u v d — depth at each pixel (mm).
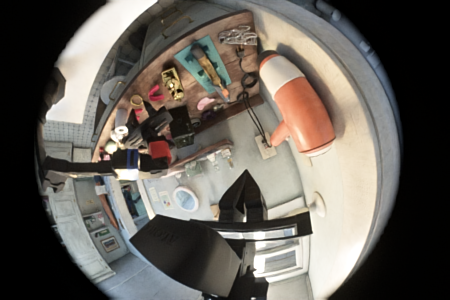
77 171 92
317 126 118
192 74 280
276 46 156
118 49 375
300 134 143
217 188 603
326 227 207
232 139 585
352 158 90
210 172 620
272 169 513
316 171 272
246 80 395
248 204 109
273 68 145
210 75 269
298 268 363
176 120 398
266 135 494
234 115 571
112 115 261
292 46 114
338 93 82
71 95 132
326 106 124
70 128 571
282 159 499
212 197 611
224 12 151
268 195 512
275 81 151
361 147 66
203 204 629
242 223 104
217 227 110
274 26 107
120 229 1206
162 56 183
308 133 130
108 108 323
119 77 402
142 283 447
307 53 95
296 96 131
